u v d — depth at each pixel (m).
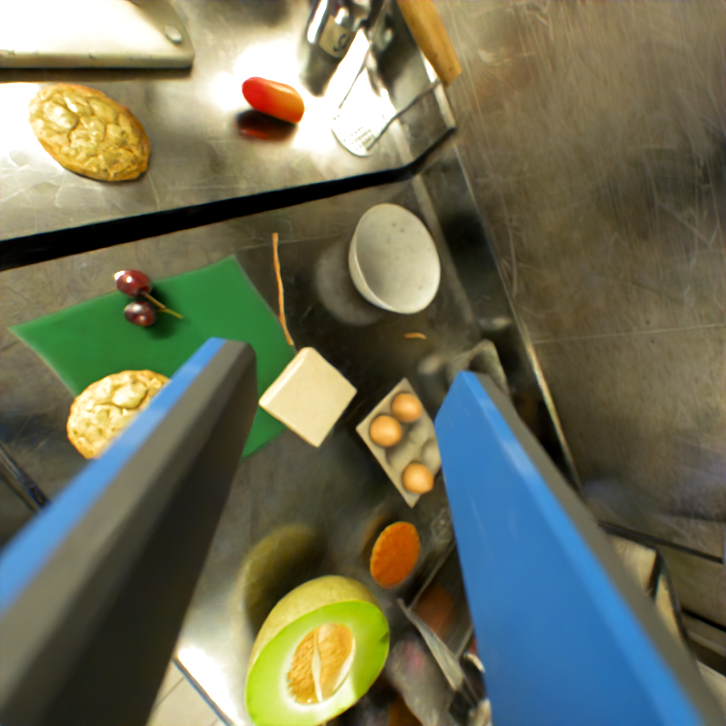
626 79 0.322
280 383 0.346
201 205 0.340
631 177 0.353
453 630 0.373
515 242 0.487
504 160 0.444
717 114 0.290
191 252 0.326
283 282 0.383
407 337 0.497
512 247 0.495
